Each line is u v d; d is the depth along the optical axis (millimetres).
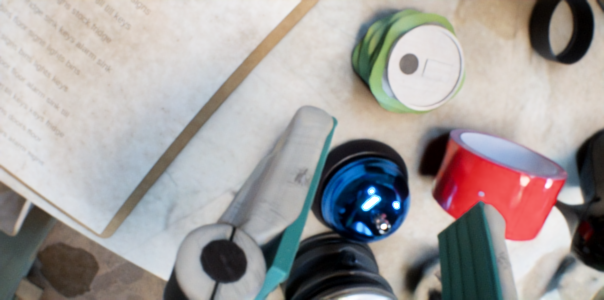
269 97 246
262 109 248
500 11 249
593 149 303
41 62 201
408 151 283
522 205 207
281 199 78
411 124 274
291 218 75
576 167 332
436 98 222
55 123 219
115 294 1184
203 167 258
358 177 243
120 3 199
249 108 246
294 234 74
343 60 244
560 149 317
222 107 243
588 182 286
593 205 243
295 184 82
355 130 267
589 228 228
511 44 261
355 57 240
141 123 232
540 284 406
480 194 219
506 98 281
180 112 234
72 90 213
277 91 245
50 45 199
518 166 272
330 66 245
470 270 104
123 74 217
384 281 264
